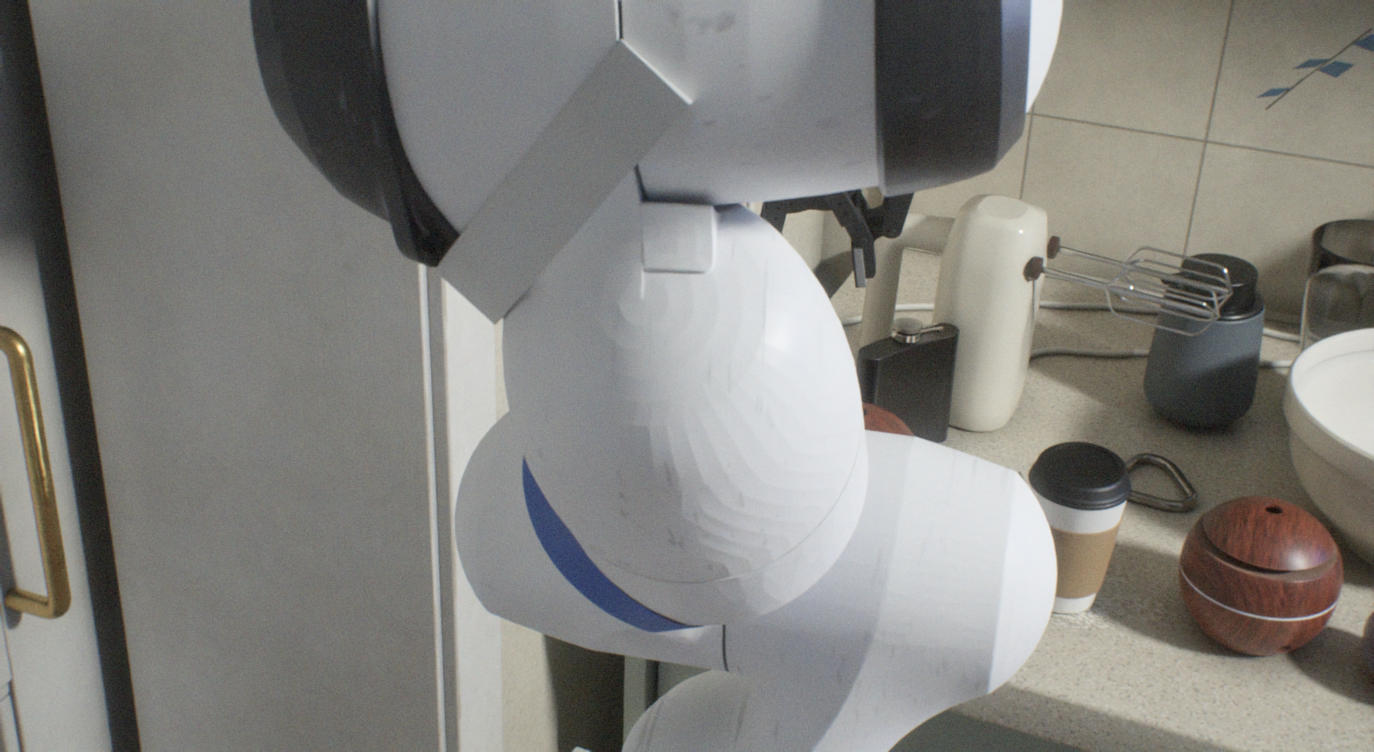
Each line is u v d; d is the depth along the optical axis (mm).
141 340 1154
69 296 1195
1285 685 1181
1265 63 1543
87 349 1177
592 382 489
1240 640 1185
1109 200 1649
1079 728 1168
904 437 757
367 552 1156
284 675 1239
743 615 637
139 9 1037
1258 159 1580
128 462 1208
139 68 1056
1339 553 1191
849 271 1799
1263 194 1592
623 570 585
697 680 847
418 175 486
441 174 483
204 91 1045
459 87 464
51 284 1177
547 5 451
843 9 446
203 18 1022
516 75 459
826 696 737
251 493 1175
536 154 471
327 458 1134
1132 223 1650
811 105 457
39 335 1177
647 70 451
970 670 724
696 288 489
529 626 773
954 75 451
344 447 1124
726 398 487
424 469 1105
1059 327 1611
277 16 468
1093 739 1168
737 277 493
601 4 449
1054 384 1520
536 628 771
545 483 540
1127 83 1596
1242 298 1404
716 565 557
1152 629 1228
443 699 1194
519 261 495
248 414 1145
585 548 606
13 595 1202
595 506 521
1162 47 1571
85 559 1271
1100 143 1629
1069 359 1559
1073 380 1527
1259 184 1589
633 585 611
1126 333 1605
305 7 464
